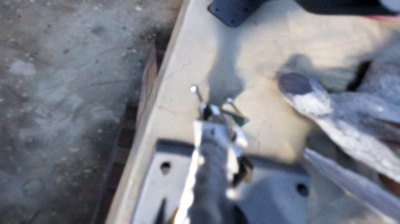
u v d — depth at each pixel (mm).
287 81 200
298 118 222
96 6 1022
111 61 974
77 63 951
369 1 100
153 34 1031
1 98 878
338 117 170
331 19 255
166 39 967
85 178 856
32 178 831
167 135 200
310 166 212
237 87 220
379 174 218
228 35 232
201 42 226
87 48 972
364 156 142
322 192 208
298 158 213
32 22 964
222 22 234
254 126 214
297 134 218
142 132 212
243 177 163
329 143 221
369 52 253
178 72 215
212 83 217
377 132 161
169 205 174
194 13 232
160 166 178
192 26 228
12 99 883
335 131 156
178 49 220
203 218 72
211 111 172
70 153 869
